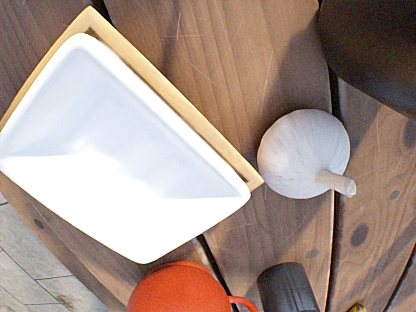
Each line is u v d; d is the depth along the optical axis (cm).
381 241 25.3
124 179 16.0
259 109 16.5
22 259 137.6
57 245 67.2
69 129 14.0
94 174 15.5
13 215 118.3
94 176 15.5
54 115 12.8
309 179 14.4
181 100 12.2
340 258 26.0
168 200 16.6
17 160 12.4
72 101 12.9
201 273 22.2
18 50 13.3
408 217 23.6
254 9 13.3
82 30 10.1
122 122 14.0
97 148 14.7
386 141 18.3
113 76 10.0
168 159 15.2
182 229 15.3
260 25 13.8
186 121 12.8
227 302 21.2
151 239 16.3
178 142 13.2
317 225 22.6
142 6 12.9
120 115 13.7
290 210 21.3
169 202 16.5
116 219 15.8
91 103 13.3
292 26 13.8
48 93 10.5
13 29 12.6
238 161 14.1
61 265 140.2
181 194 16.2
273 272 24.7
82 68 10.8
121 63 10.2
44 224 62.7
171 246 15.5
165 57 14.5
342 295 31.1
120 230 15.8
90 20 9.9
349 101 16.4
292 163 14.5
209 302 19.5
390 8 7.7
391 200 21.9
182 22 13.5
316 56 14.8
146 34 13.7
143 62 11.1
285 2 13.1
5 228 123.2
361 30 9.5
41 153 13.5
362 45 9.8
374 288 31.6
